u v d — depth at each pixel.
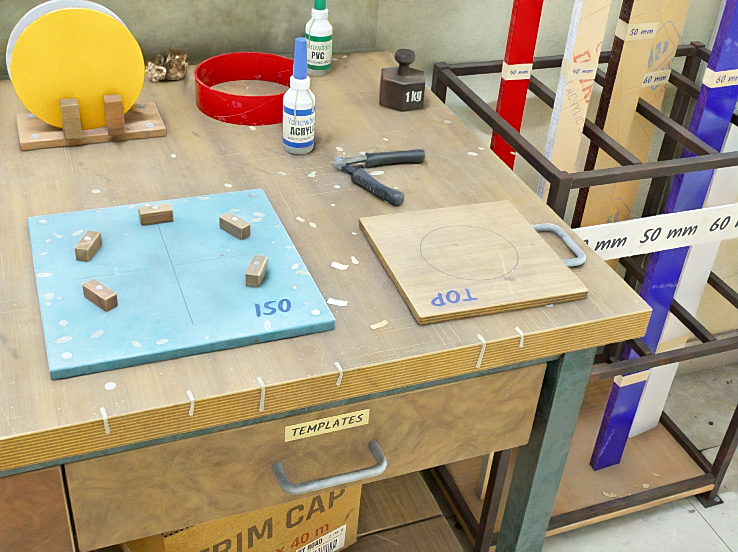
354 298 0.881
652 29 1.273
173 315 0.820
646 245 1.278
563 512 1.654
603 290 0.922
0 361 0.772
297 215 0.999
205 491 0.867
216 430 0.826
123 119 1.089
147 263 0.884
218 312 0.829
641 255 1.856
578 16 1.154
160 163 1.074
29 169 1.041
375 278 0.911
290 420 0.855
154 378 0.768
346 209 1.017
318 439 0.884
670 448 1.809
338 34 1.394
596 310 0.892
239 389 0.764
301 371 0.788
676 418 1.956
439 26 1.449
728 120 1.350
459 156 1.142
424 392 0.901
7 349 0.785
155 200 1.004
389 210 1.022
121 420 0.734
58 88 1.064
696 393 2.028
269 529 1.194
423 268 0.910
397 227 0.970
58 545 0.837
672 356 1.461
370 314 0.862
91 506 0.825
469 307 0.862
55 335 0.786
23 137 1.078
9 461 0.717
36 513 0.805
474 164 1.127
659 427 1.856
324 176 1.076
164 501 0.855
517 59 1.336
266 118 1.171
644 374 1.630
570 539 1.668
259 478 0.885
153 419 0.746
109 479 0.814
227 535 1.149
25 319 0.820
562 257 0.967
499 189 1.079
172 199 0.986
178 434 0.812
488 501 1.507
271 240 0.933
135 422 0.741
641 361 1.444
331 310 0.863
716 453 1.877
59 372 0.754
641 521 1.715
